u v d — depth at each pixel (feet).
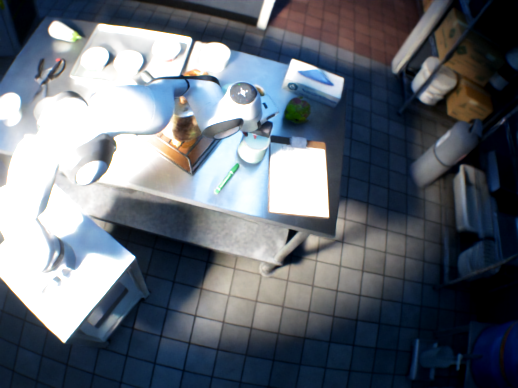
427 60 8.520
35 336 5.735
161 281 6.658
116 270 3.907
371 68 9.905
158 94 2.571
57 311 3.586
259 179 4.557
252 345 6.528
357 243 7.721
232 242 6.356
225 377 6.207
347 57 9.868
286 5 10.291
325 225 4.495
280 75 5.273
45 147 2.242
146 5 9.268
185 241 6.204
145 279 6.610
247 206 4.392
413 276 7.685
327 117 5.139
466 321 7.511
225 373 6.236
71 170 2.192
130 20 8.942
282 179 4.599
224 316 6.641
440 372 6.927
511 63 7.153
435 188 8.734
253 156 4.427
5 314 5.732
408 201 8.401
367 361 6.779
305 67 5.128
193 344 6.334
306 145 4.852
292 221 4.431
